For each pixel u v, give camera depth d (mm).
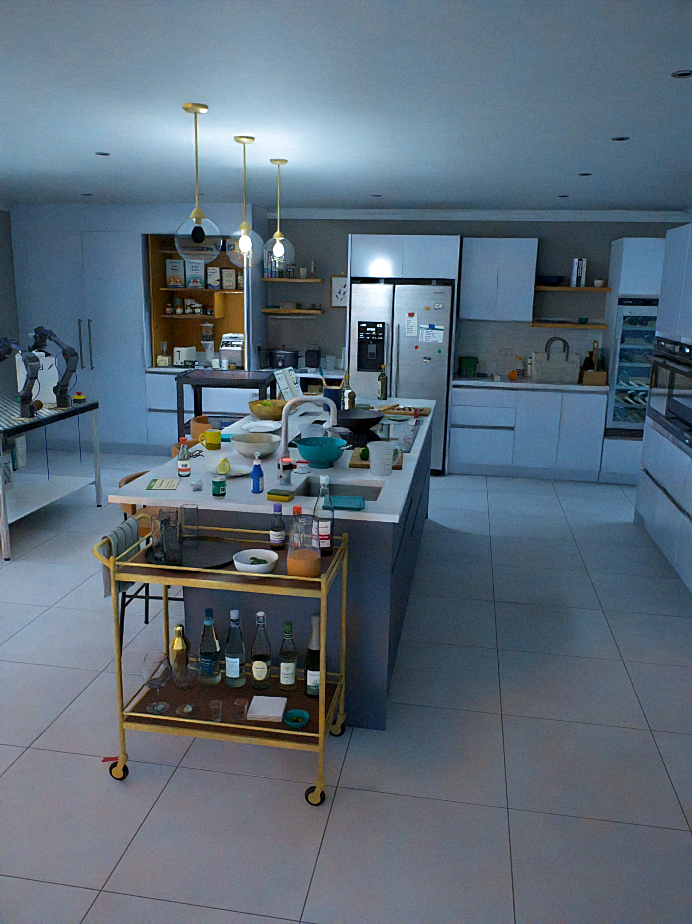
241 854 2387
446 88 2789
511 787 2736
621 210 6918
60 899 2199
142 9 2043
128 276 7332
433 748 2956
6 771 2763
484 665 3614
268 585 2464
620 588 4583
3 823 2500
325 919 2150
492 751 2946
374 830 2505
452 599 4368
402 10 2008
